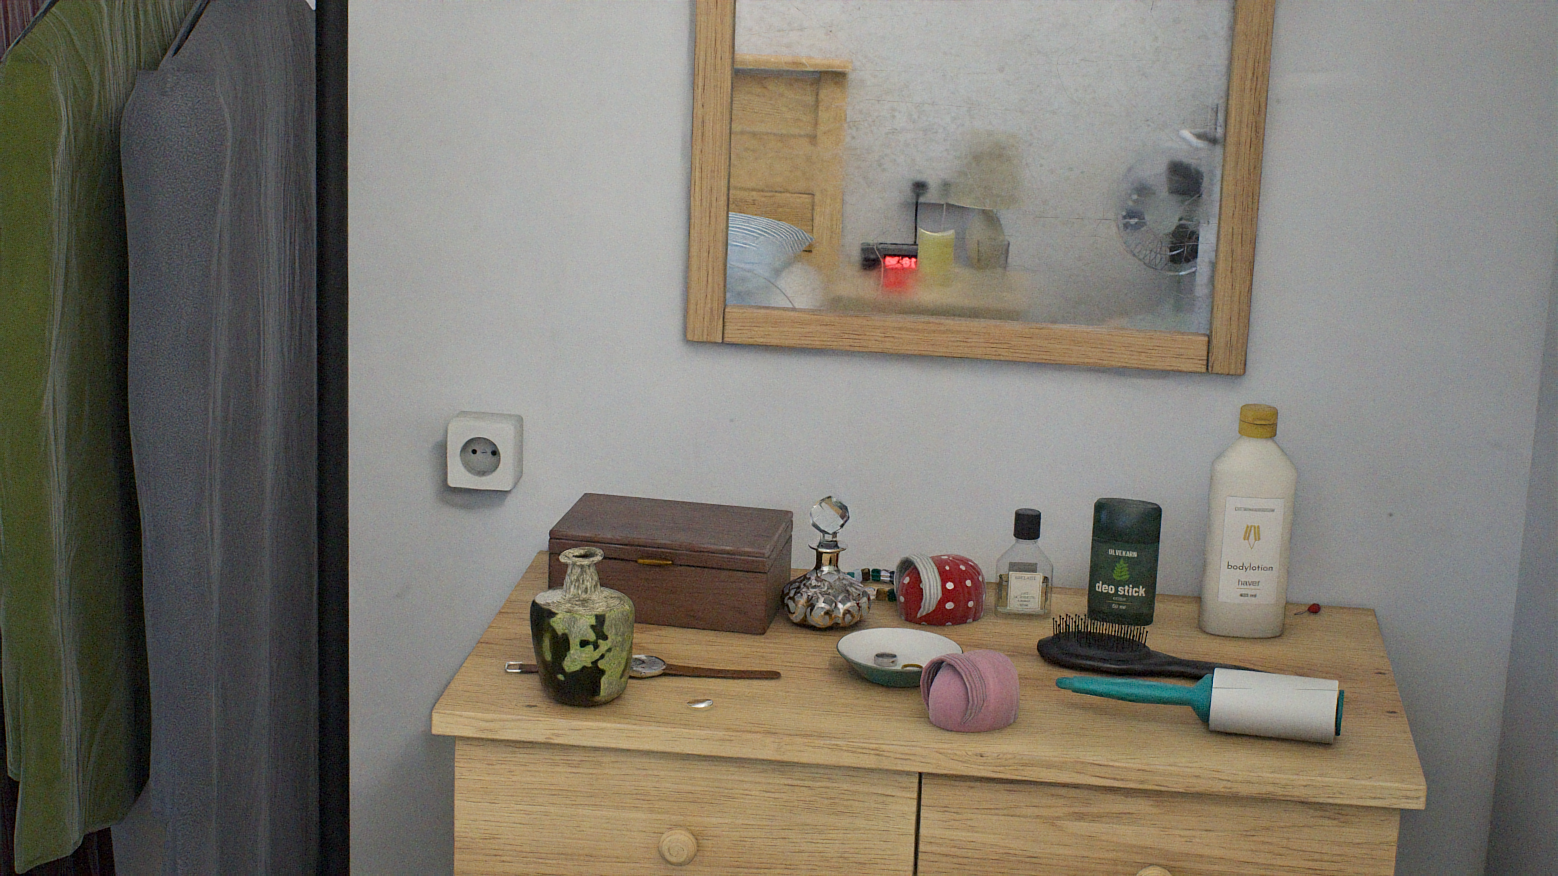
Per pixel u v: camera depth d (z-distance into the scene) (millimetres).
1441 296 2537
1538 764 2424
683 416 2645
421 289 2643
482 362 2654
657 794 2271
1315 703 2240
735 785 2261
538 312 2636
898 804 2250
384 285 2646
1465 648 2618
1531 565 2527
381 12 2580
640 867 2289
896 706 2308
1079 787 2229
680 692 2320
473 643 2727
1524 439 2561
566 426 2661
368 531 2710
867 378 2616
